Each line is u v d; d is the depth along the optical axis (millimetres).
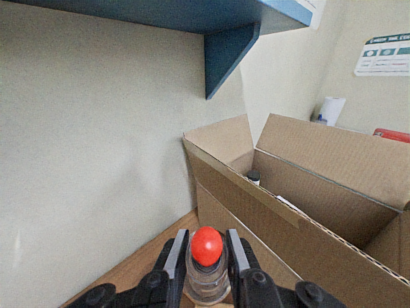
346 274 118
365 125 1002
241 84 451
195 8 170
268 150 444
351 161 314
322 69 966
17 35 160
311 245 134
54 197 234
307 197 392
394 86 856
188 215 473
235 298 64
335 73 1027
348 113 1047
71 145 225
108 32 208
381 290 100
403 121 875
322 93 1120
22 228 221
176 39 274
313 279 159
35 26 166
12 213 208
